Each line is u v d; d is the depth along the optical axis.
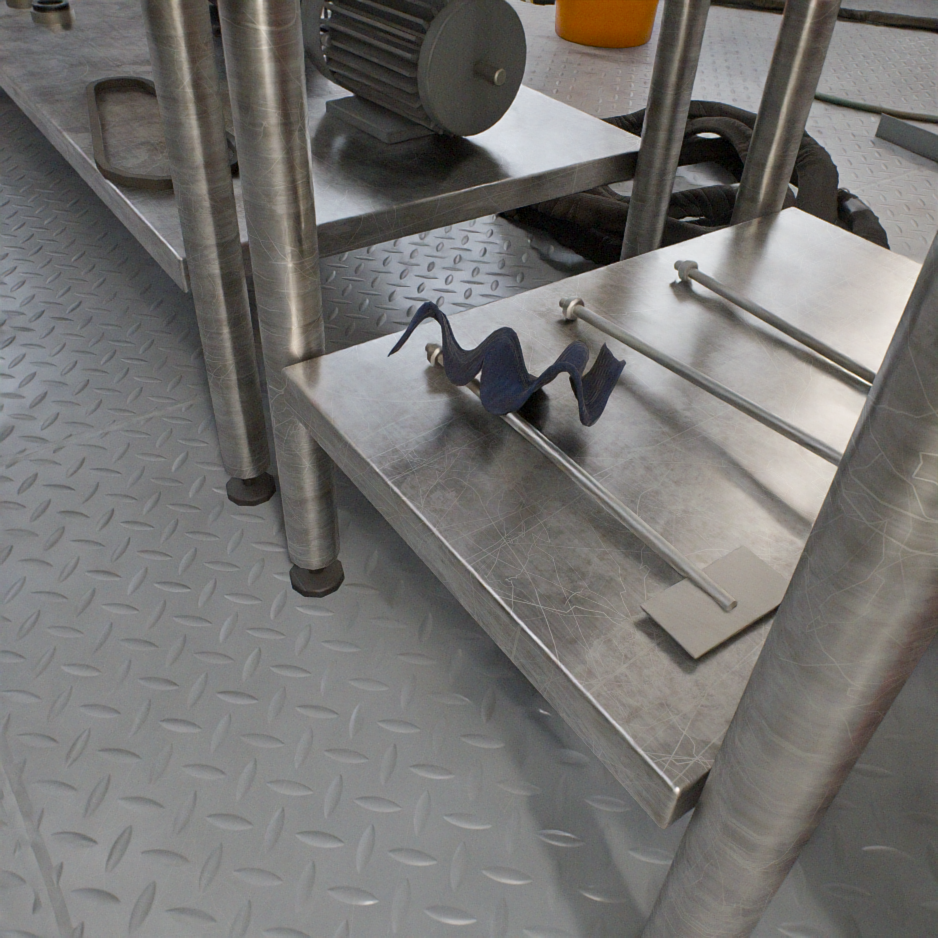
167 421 0.839
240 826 0.534
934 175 1.437
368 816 0.542
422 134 0.842
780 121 0.697
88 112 0.854
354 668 0.627
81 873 0.508
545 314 0.592
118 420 0.837
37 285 1.027
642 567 0.413
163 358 0.921
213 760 0.567
